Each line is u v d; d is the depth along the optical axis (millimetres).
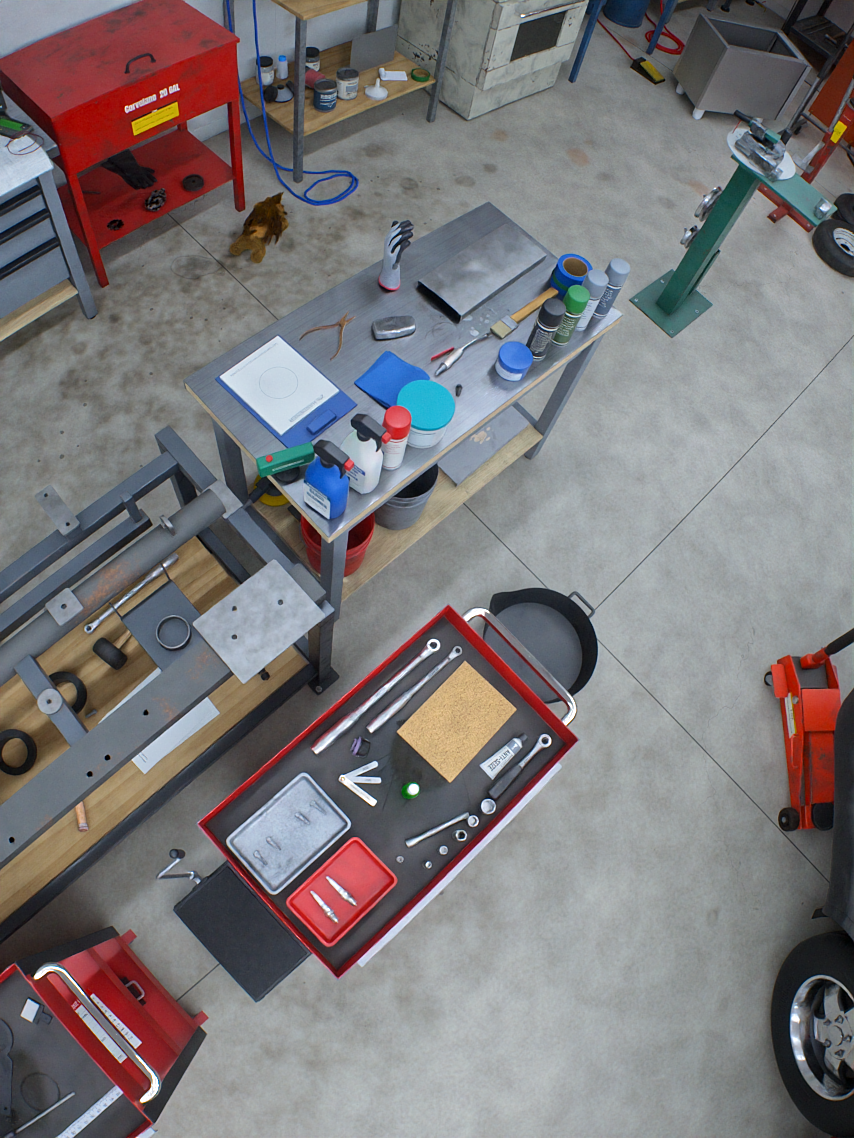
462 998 2147
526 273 2125
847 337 3528
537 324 1888
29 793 1451
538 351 1966
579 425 3001
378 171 3382
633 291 3348
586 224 3472
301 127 2976
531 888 2310
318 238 3156
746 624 2794
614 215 3537
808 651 2798
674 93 4127
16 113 2041
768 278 3576
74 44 2219
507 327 2020
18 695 2062
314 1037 2034
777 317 3473
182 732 2109
